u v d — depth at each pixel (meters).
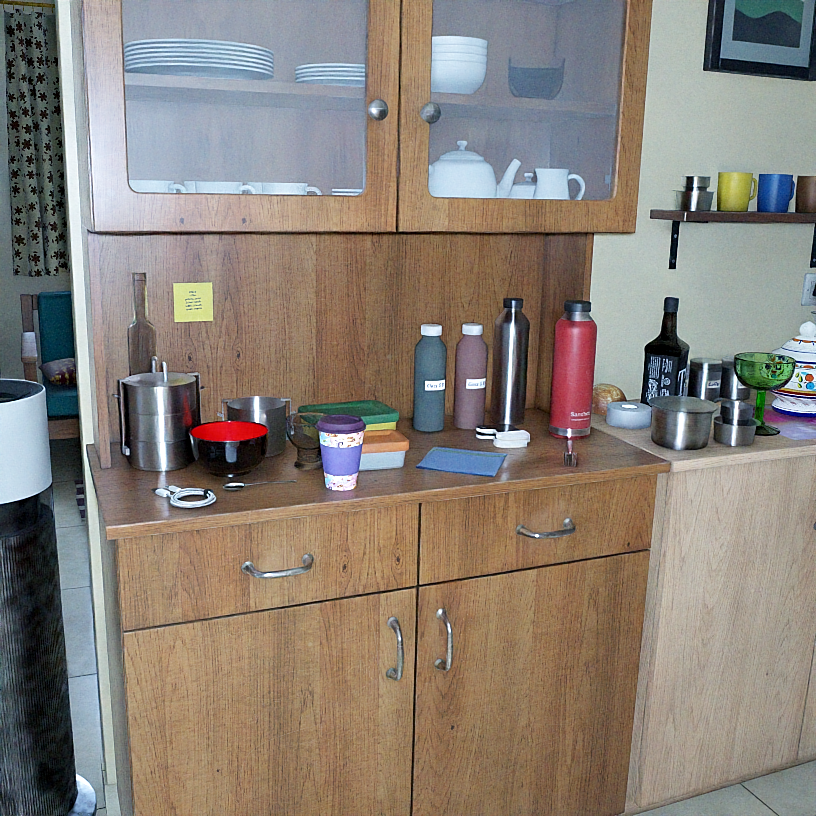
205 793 1.512
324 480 1.565
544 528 1.656
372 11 1.453
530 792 1.792
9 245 4.651
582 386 1.824
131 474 1.571
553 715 1.769
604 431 1.927
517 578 1.659
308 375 1.883
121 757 1.673
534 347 2.077
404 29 1.479
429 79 1.515
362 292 1.887
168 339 1.755
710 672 1.911
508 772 1.758
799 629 1.989
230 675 1.480
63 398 4.127
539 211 1.651
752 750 2.022
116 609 1.469
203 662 1.457
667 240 2.165
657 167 2.107
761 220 2.095
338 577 1.516
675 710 1.897
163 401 1.558
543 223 1.660
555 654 1.735
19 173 4.556
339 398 1.921
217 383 1.812
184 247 1.728
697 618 1.859
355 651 1.562
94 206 1.360
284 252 1.804
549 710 1.762
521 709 1.734
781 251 2.309
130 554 1.370
